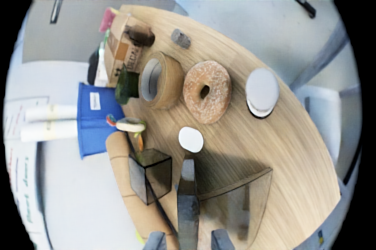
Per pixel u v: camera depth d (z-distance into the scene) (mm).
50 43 366
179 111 234
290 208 96
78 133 263
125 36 259
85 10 498
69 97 500
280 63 668
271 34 676
